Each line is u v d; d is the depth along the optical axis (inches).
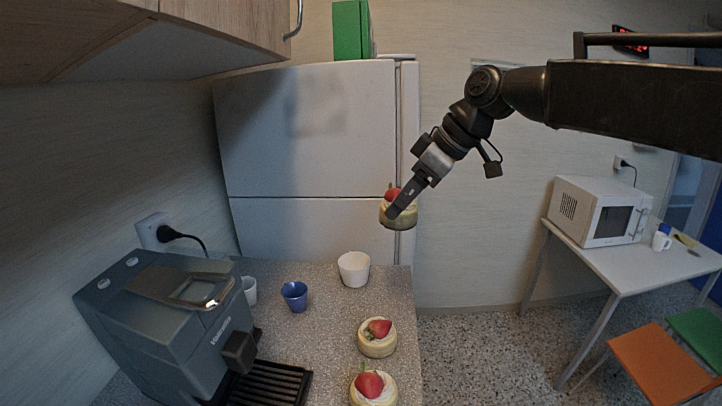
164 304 8.51
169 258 12.11
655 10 28.41
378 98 24.24
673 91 4.19
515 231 52.66
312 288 24.27
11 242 6.58
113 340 8.08
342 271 23.84
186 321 8.07
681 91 3.95
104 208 14.03
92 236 12.77
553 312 56.16
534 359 44.15
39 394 6.04
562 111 8.34
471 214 52.38
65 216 10.52
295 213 29.58
